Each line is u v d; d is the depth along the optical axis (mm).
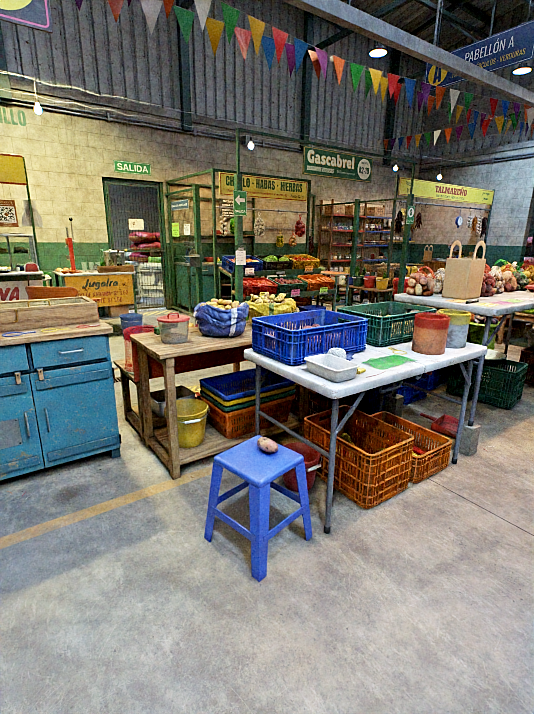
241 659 1283
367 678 1232
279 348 1958
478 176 9256
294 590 1537
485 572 1631
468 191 8375
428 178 10264
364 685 1213
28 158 5651
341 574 1612
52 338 2036
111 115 6073
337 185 8981
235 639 1347
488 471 2345
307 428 2288
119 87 6166
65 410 2174
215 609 1454
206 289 7054
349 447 2021
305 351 1841
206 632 1369
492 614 1449
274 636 1358
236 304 2310
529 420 3019
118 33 6019
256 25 3376
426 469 2258
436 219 10259
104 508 1985
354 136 9092
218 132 7127
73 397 2182
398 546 1763
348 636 1362
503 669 1263
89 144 6035
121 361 2796
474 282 2547
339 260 8997
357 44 8491
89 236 6339
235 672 1245
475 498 2098
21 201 5724
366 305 2518
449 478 2271
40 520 1896
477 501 2074
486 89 8925
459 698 1182
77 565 1640
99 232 6408
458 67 2898
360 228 9426
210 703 1161
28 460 2118
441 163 9924
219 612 1443
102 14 5849
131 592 1519
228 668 1256
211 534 1760
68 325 2239
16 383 2006
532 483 2234
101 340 2194
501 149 8757
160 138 6593
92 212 6281
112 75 6075
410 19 8325
